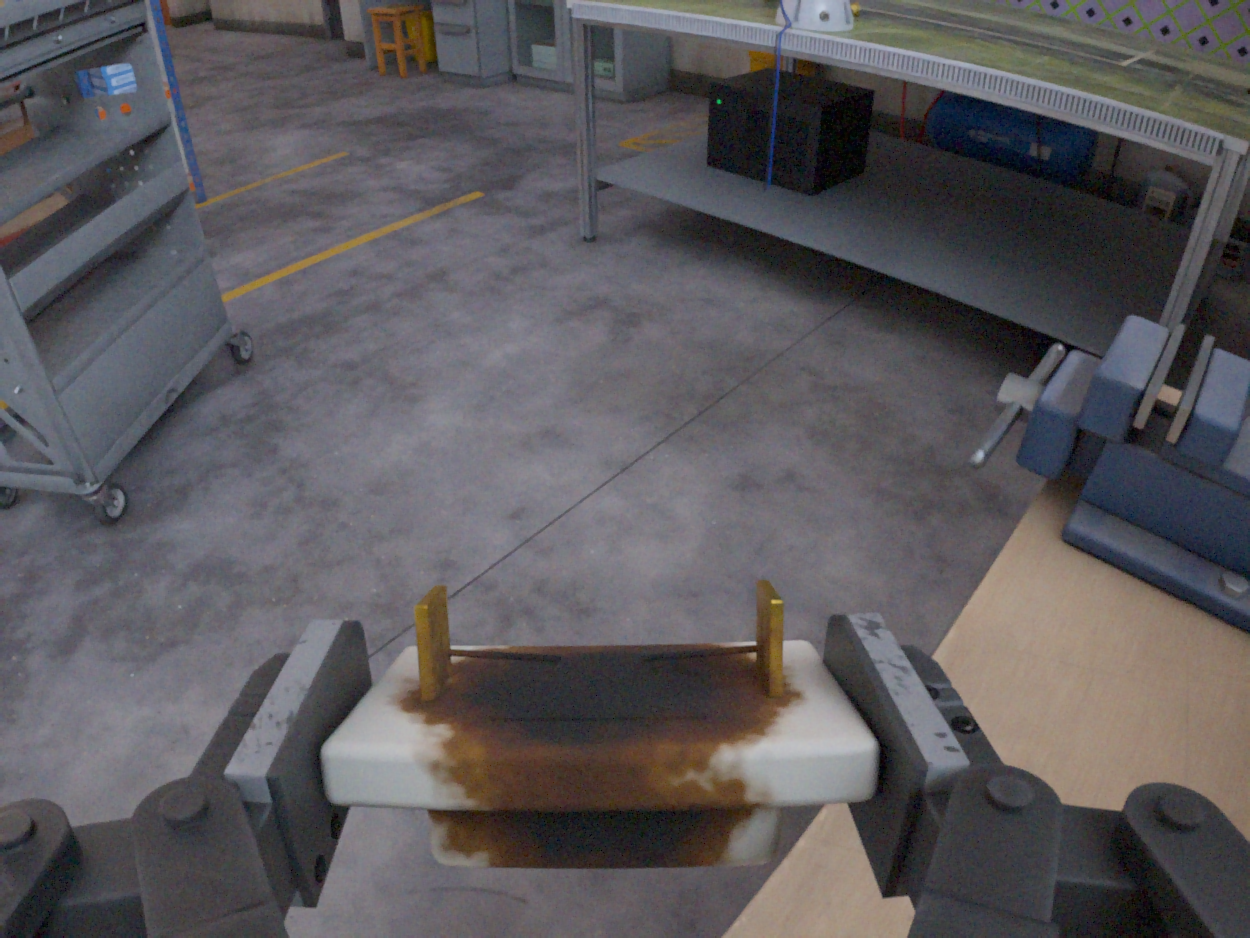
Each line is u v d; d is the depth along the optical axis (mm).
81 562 1614
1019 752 337
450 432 1957
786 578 1572
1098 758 331
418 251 2790
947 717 100
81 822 1148
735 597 1537
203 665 1411
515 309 2435
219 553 1639
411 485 1805
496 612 1516
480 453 1891
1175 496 402
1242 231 2888
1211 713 344
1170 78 1720
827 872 300
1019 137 2936
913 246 2228
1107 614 396
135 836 72
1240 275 2715
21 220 2819
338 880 1106
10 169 1579
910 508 1722
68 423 1523
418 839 1163
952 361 2188
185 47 6973
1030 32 2069
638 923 1064
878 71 1792
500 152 3647
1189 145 1363
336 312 2454
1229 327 2383
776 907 290
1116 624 391
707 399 2050
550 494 1775
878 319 2371
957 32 1959
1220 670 363
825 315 2388
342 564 1615
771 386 2093
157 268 1936
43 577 1577
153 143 1782
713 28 1993
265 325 2406
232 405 2069
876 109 3776
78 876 71
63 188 1878
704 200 2491
